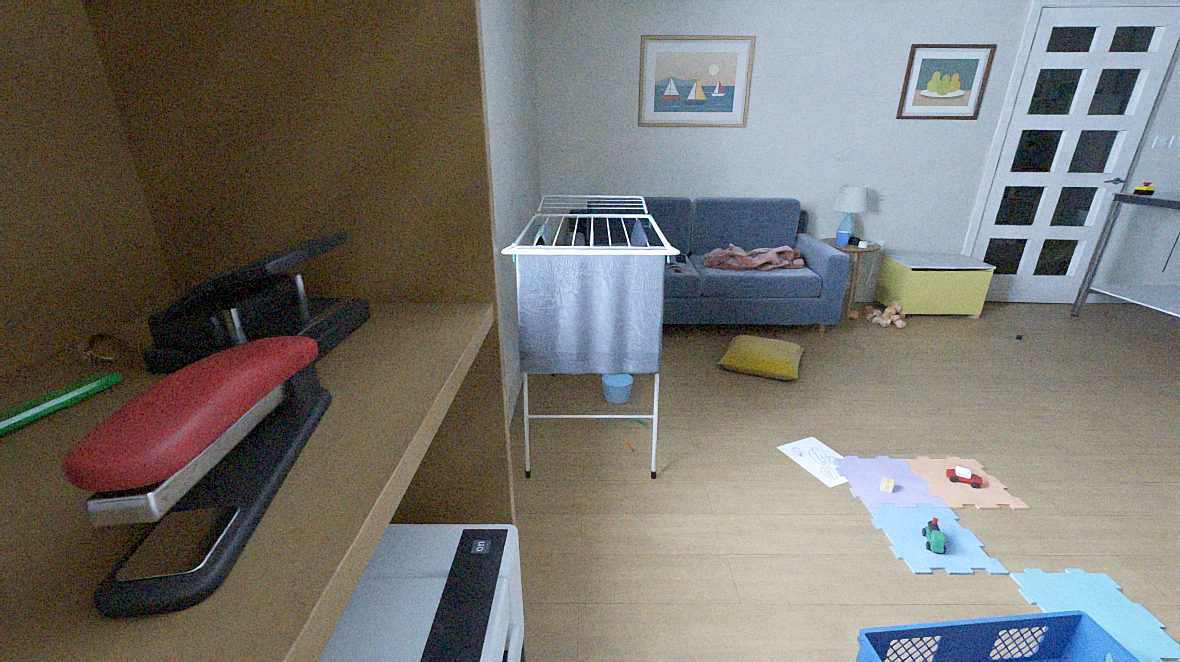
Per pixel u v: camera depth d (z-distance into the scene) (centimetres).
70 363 34.6
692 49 348.2
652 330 174.4
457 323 42.0
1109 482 205.0
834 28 344.6
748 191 384.8
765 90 358.8
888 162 377.1
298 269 45.7
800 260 338.3
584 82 356.7
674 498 194.7
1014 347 330.9
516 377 261.7
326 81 40.0
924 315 386.4
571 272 166.6
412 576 43.5
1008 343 337.0
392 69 39.7
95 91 39.0
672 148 373.2
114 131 40.6
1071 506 191.9
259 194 43.2
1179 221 393.8
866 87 358.2
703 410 255.2
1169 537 177.6
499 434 52.3
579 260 165.2
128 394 30.7
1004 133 368.1
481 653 36.8
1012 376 292.2
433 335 39.6
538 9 340.2
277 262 31.4
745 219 358.4
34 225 34.8
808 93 359.6
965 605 151.8
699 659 135.9
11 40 33.4
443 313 44.2
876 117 365.6
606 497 195.0
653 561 166.4
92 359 33.7
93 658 15.5
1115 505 192.5
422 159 42.2
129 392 30.9
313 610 17.1
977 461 217.4
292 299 40.7
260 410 23.2
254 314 36.1
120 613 16.5
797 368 285.2
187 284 46.2
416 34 38.8
